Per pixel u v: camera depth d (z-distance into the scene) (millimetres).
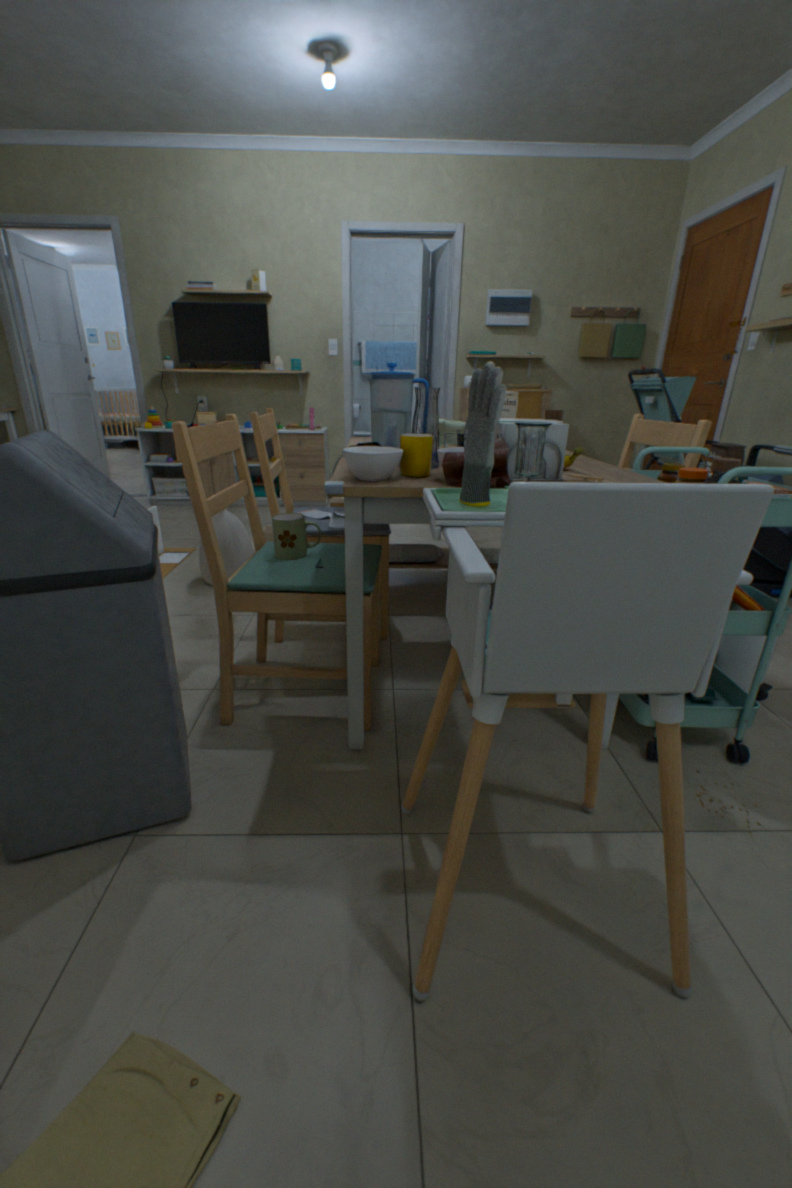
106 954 909
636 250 3996
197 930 951
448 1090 739
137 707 1048
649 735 1507
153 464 4151
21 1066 759
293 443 4095
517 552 604
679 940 827
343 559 1544
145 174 3756
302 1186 648
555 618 651
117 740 1057
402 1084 745
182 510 4146
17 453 832
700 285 3699
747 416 3222
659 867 1090
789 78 2863
